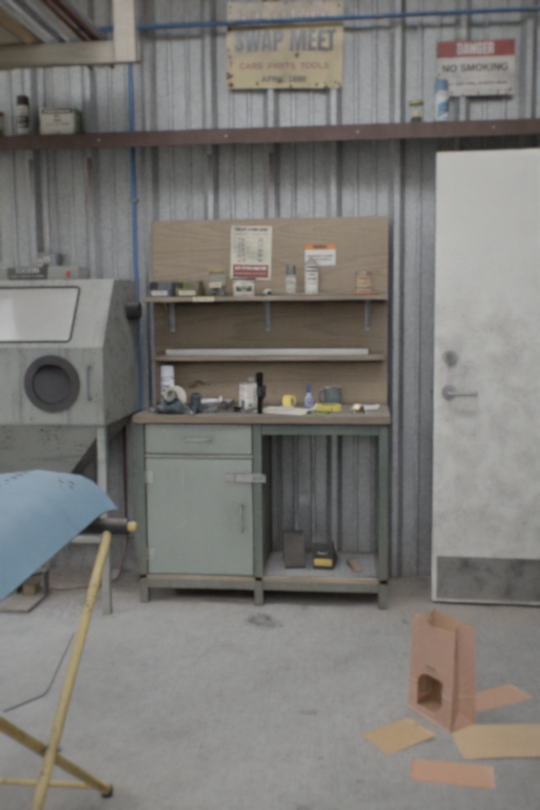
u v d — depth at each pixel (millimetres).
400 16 3899
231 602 3901
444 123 3788
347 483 4247
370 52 4009
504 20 3925
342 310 4084
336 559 4038
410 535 4241
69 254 4273
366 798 2333
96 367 3625
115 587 4128
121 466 4360
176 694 2975
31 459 3802
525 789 2369
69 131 4008
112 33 4130
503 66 3919
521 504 3745
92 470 4384
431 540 4231
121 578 4266
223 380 4185
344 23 4008
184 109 4132
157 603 3898
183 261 4142
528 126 3751
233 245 4106
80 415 3656
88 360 3626
